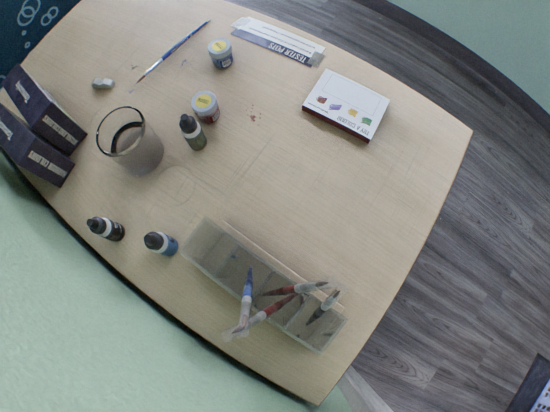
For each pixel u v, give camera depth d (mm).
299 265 406
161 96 466
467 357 1193
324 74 454
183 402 217
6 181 370
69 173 438
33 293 201
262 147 443
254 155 440
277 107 457
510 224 1334
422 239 411
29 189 444
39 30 724
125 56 490
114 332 256
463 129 450
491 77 1499
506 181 1387
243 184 431
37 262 255
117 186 433
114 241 415
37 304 193
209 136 448
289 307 375
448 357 1199
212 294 398
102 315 271
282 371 375
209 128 451
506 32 1164
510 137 1446
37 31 719
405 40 1586
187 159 440
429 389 1166
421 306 1260
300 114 454
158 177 435
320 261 407
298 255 409
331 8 1641
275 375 373
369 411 414
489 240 1319
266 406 308
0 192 315
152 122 455
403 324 1245
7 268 196
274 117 453
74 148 445
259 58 479
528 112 1481
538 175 1394
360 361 1213
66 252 348
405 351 1216
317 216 420
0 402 82
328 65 475
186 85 469
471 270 1289
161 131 451
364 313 390
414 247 409
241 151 442
